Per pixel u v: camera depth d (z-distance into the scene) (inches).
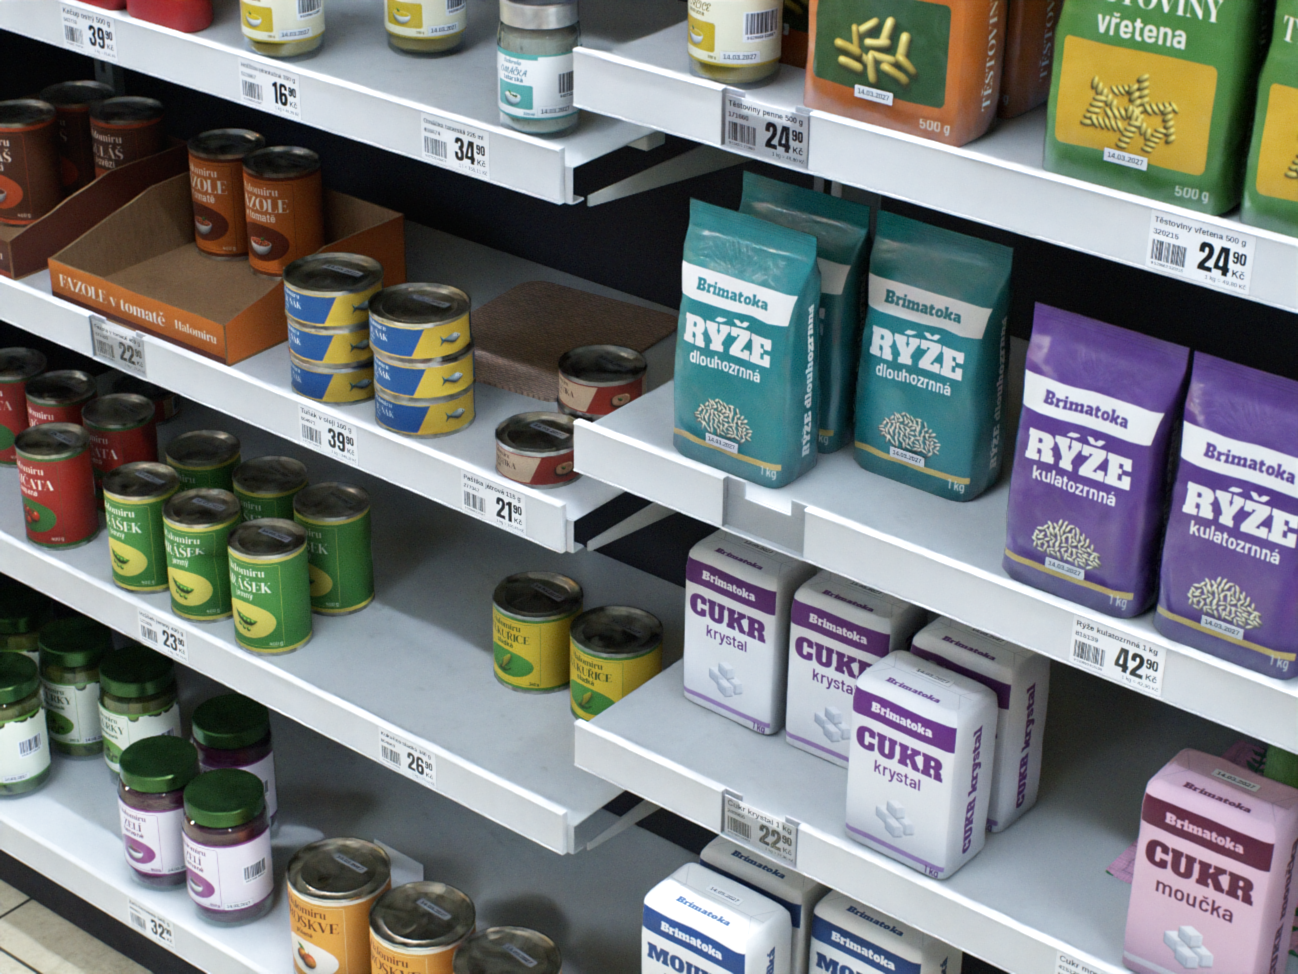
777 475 71.75
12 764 103.48
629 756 78.69
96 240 91.83
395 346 80.00
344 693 89.28
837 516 69.48
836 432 73.65
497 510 78.29
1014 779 74.92
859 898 74.39
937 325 69.68
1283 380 61.01
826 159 64.75
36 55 105.74
